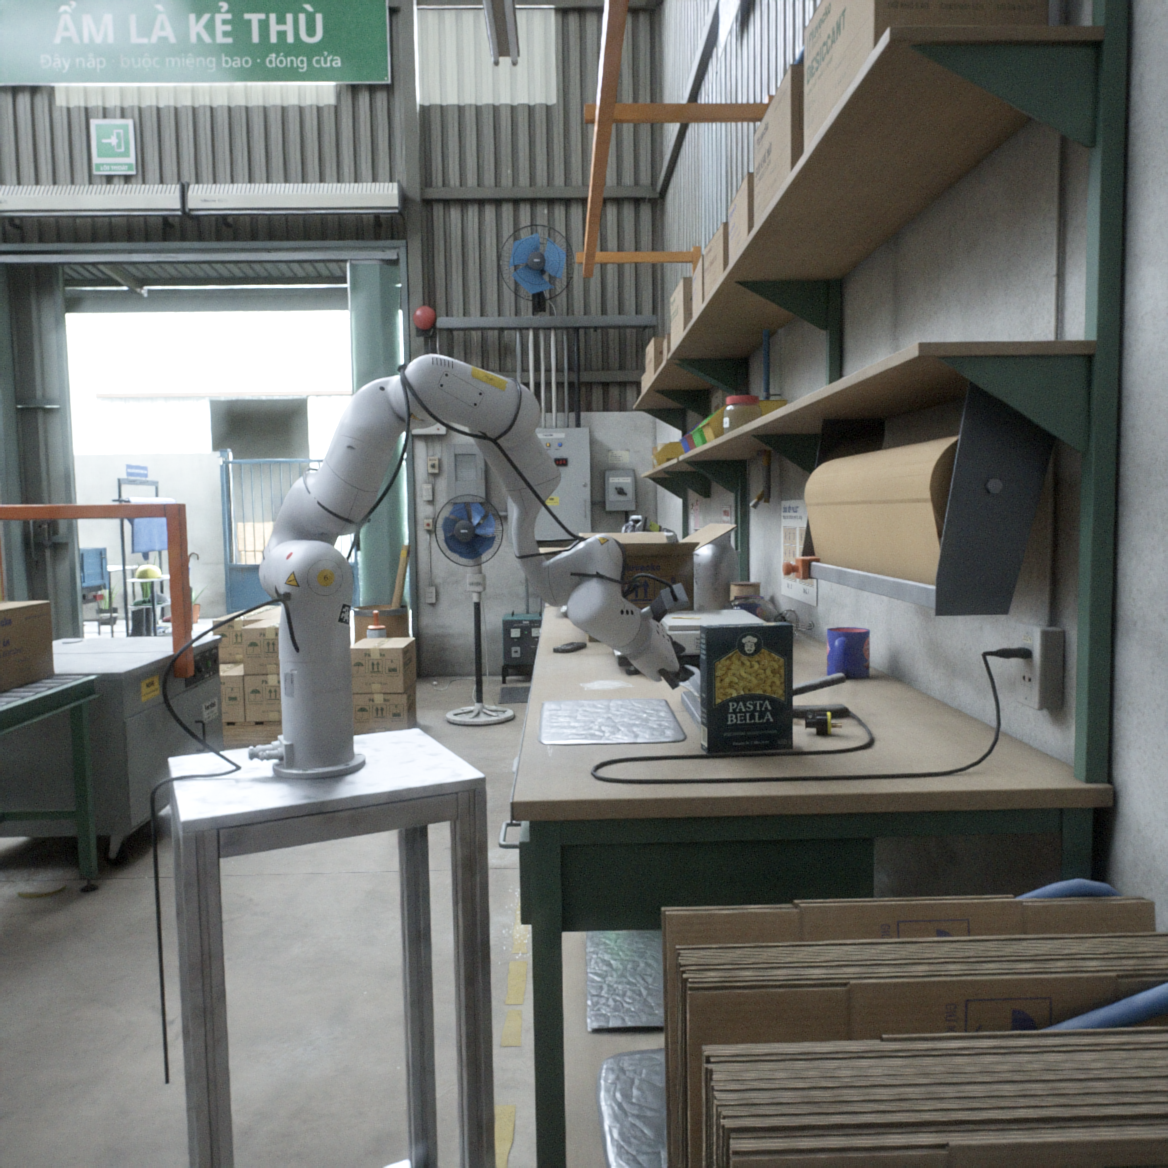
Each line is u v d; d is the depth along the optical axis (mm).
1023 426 1269
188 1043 1381
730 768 1334
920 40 1158
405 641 5364
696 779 1265
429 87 6883
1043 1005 880
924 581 1383
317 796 1180
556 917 1234
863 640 2018
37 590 7289
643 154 6958
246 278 9888
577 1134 1546
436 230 6960
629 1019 1867
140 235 6907
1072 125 1181
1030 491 1276
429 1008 1542
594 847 1257
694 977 890
